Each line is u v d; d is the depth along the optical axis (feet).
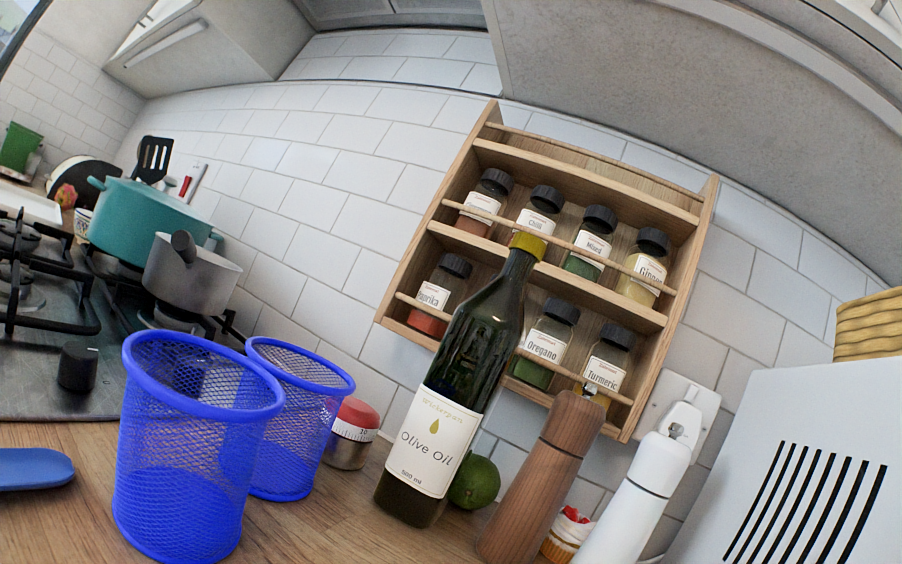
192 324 1.271
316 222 1.731
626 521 0.808
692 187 1.328
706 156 1.264
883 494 0.299
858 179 0.754
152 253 1.041
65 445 0.369
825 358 1.107
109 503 0.365
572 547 1.005
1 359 0.314
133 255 1.194
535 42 1.115
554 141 1.238
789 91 0.692
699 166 1.327
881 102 0.424
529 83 1.391
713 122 1.057
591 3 0.816
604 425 1.088
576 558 0.871
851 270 1.093
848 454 0.430
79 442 0.408
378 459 1.258
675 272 1.225
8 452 0.217
